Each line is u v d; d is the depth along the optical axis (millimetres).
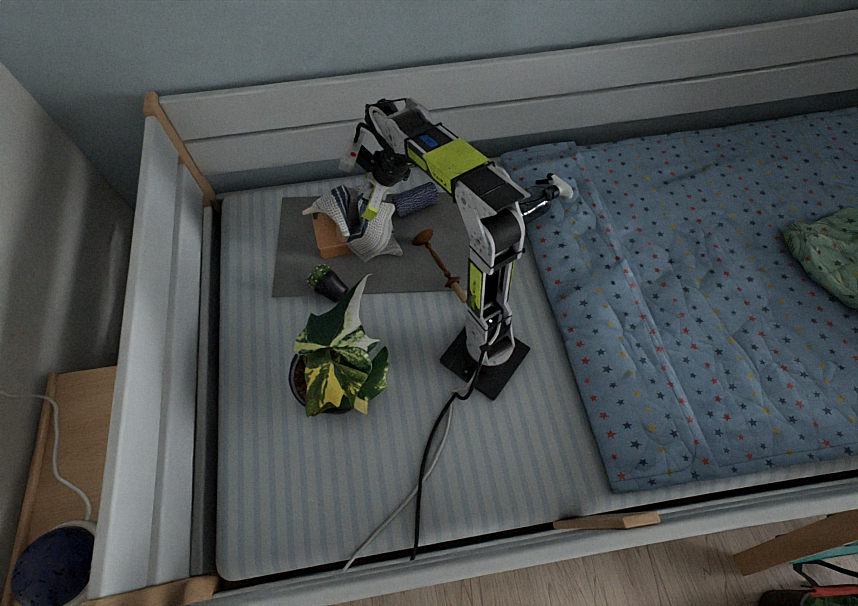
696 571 1592
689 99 1229
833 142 1254
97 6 850
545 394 975
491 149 1340
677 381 944
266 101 1024
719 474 865
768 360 986
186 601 792
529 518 878
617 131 1358
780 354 992
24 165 925
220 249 1259
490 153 1354
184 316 960
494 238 654
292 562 849
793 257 1098
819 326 1020
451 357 996
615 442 898
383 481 901
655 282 1071
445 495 889
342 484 899
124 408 698
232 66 988
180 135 1067
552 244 1096
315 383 790
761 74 1195
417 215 1176
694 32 1103
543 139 1338
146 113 963
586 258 1071
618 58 1075
